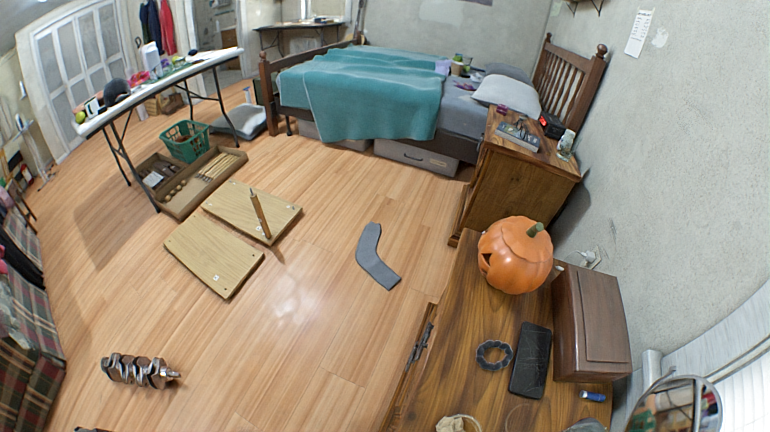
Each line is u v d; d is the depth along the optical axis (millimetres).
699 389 101
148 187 1239
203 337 774
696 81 263
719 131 209
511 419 311
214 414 573
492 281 459
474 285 509
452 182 1629
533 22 2105
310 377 759
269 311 917
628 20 551
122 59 1994
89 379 405
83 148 1717
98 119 614
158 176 1371
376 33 2884
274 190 1425
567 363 338
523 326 432
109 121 701
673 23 294
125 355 538
